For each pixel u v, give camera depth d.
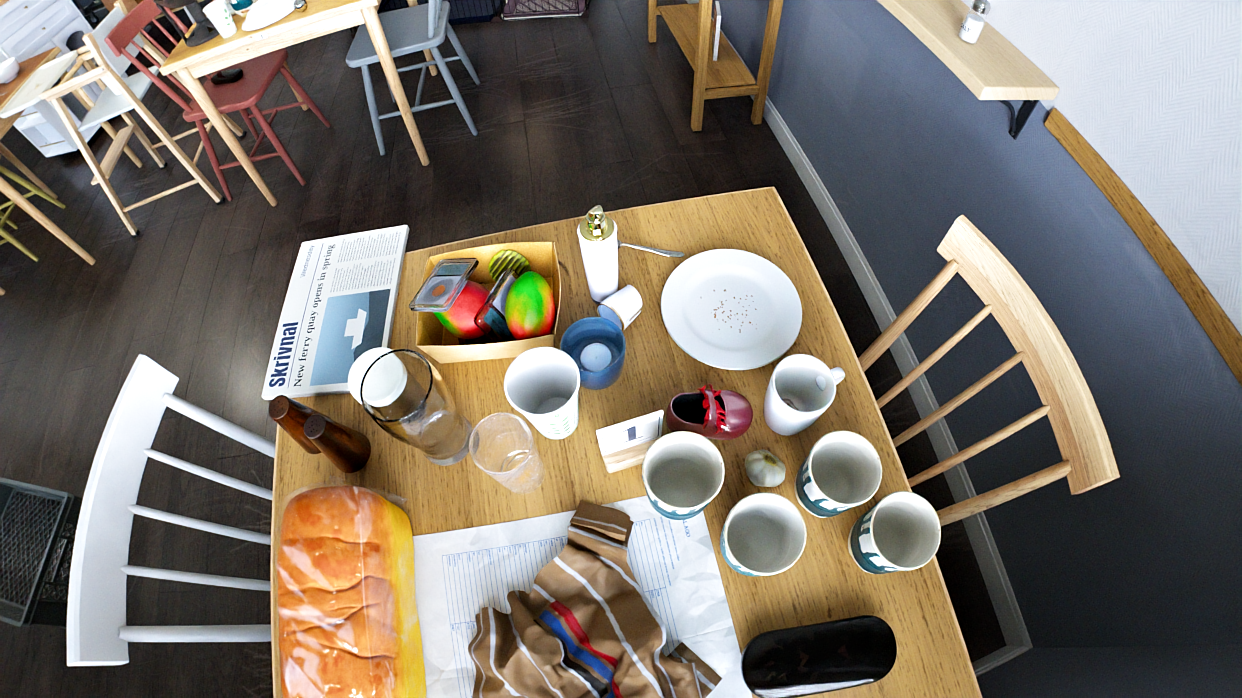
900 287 1.412
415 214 1.828
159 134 1.606
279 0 1.305
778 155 1.952
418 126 2.106
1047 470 0.561
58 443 1.342
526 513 0.577
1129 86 0.595
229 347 1.549
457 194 1.872
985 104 0.921
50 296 1.705
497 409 0.644
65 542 1.062
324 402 0.648
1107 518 0.764
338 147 2.069
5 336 1.594
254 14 1.275
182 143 2.218
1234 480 0.520
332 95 2.303
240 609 1.117
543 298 0.628
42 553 1.138
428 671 0.481
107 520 0.475
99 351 1.546
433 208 1.839
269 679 1.030
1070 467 0.528
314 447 0.597
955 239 0.678
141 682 0.984
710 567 0.543
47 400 1.431
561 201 1.835
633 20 2.537
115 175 2.134
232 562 1.183
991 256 0.629
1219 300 0.525
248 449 1.361
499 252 0.702
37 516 1.195
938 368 1.292
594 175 1.900
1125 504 0.722
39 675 0.952
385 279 0.739
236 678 1.022
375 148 2.045
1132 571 0.704
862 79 1.343
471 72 2.174
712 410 0.589
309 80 2.409
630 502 0.583
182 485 1.291
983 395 1.119
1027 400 0.969
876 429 0.620
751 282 0.728
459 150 2.004
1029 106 0.803
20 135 2.544
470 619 0.513
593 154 1.962
